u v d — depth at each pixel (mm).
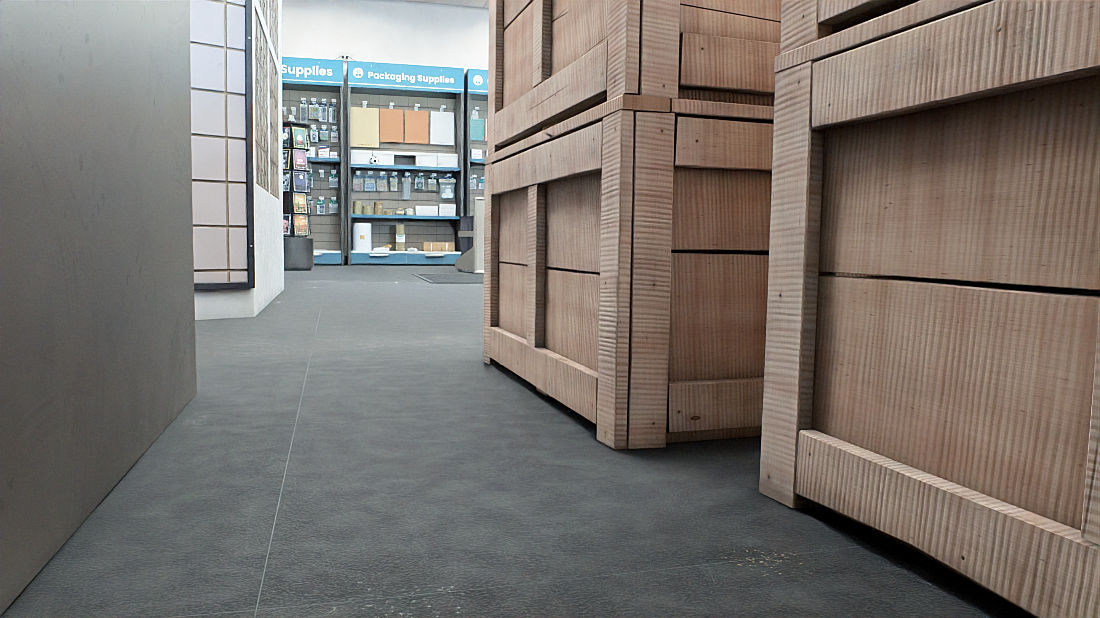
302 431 1106
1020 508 553
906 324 667
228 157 2604
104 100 805
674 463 971
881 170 694
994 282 577
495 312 1718
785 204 807
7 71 560
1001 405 572
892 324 683
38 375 620
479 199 6516
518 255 1550
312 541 701
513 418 1210
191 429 1105
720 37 1025
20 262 585
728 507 809
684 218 1048
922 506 625
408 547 692
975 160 592
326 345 2013
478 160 8710
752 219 1079
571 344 1245
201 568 637
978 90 565
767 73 1050
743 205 1073
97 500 769
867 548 699
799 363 788
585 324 1182
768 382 842
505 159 1618
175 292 1167
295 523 745
